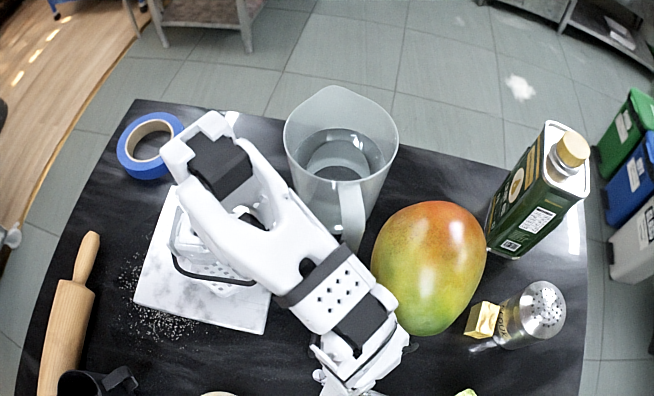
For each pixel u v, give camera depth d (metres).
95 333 0.429
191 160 0.242
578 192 0.328
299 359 0.425
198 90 1.803
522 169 0.412
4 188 1.548
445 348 0.428
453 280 0.361
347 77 1.836
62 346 0.370
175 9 1.855
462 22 2.113
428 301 0.360
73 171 1.587
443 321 0.367
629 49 1.953
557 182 0.334
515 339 0.383
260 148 0.564
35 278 1.329
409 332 0.385
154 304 0.437
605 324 1.231
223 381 0.410
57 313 0.385
